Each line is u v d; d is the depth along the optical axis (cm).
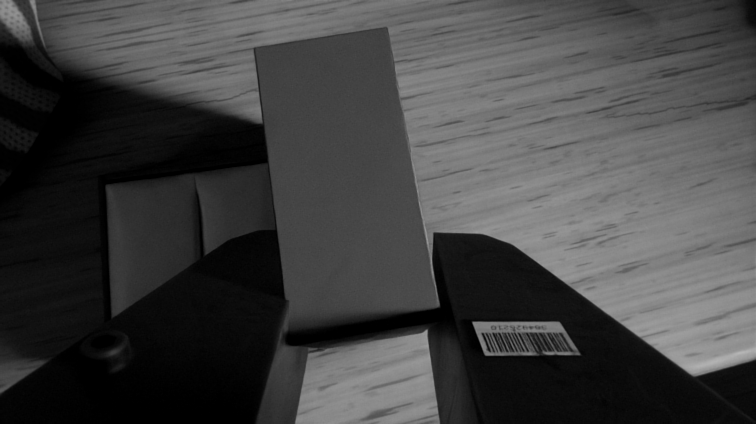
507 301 9.0
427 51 17.8
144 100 16.9
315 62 9.9
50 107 15.5
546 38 18.2
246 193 14.5
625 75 18.0
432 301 8.9
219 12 17.8
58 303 15.3
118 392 6.9
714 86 18.0
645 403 6.9
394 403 15.1
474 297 9.1
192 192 14.5
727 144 17.6
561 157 17.2
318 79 9.8
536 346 7.9
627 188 17.0
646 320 16.0
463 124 17.3
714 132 17.6
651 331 16.0
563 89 17.7
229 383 7.0
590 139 17.4
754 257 16.7
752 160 17.5
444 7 18.3
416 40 17.9
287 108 9.7
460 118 17.3
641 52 18.2
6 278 15.4
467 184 16.8
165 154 16.5
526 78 17.8
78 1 17.7
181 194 14.4
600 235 16.6
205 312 8.6
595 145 17.3
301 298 8.9
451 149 17.0
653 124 17.6
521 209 16.7
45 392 6.9
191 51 17.4
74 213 16.0
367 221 9.2
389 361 15.4
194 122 16.8
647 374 7.4
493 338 8.0
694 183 17.2
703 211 16.9
